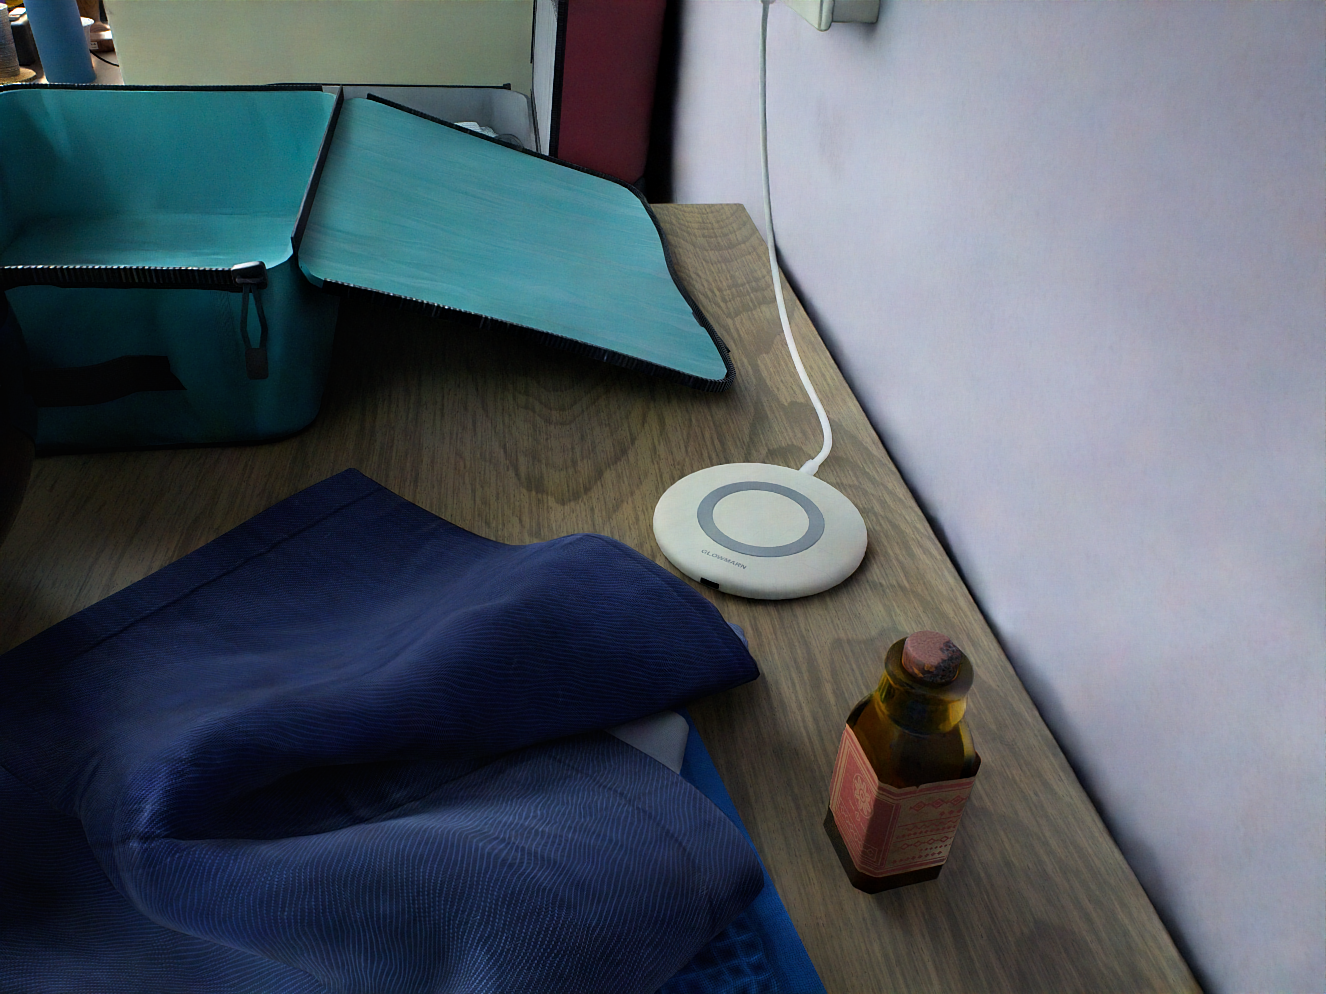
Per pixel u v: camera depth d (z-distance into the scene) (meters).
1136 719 0.329
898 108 0.505
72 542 0.412
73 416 0.446
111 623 0.371
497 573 0.363
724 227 0.734
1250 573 0.275
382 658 0.319
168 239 0.661
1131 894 0.300
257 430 0.465
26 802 0.302
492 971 0.226
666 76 1.221
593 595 0.333
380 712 0.286
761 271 0.670
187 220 0.689
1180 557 0.303
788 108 0.701
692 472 0.472
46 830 0.294
